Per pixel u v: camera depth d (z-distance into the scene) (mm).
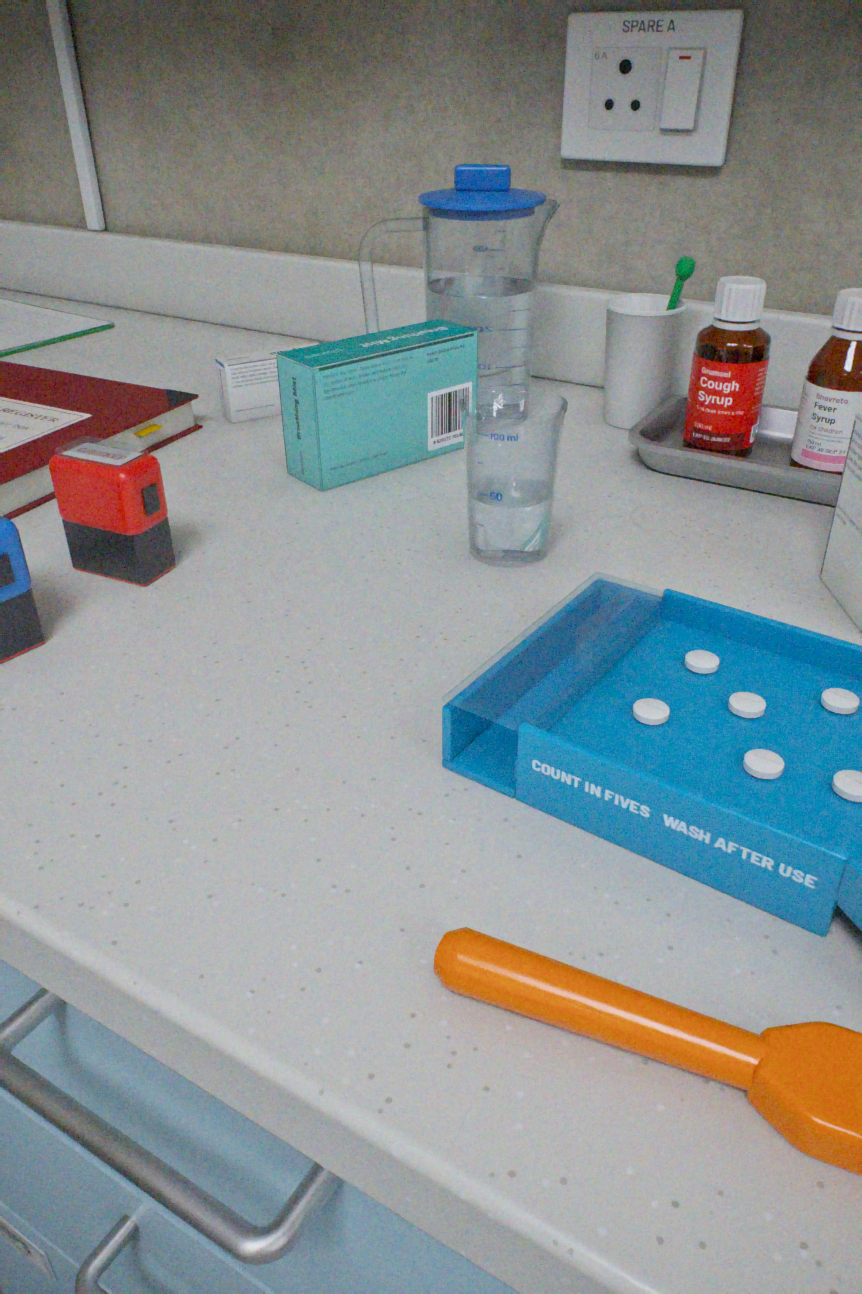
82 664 429
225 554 518
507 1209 229
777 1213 227
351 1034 269
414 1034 268
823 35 592
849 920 301
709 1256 219
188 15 817
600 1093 253
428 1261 307
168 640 445
